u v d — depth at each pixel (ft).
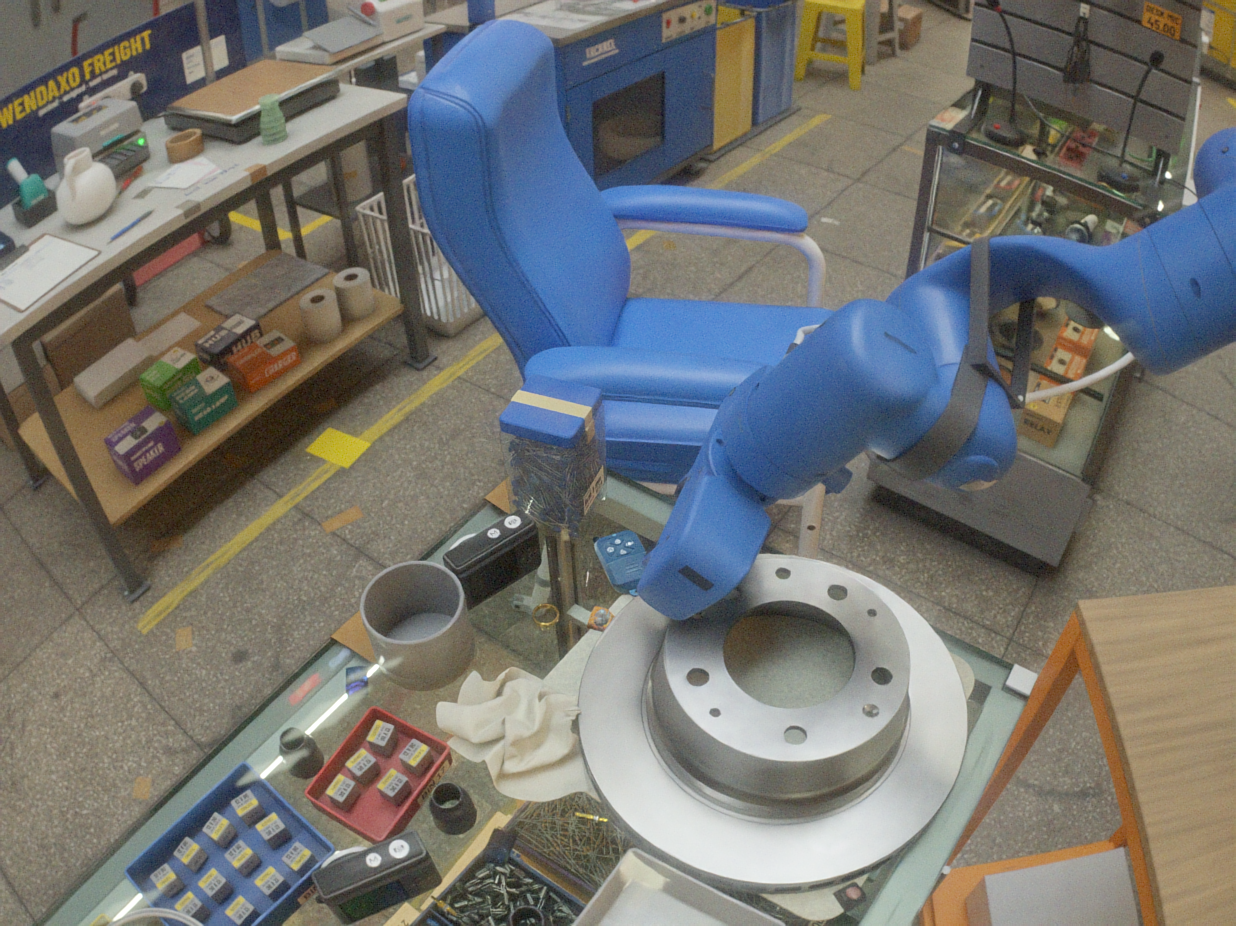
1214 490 7.142
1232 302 1.358
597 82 8.676
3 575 6.562
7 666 5.875
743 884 1.878
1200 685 2.557
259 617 6.351
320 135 6.200
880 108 13.240
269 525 7.014
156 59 6.765
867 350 1.633
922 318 1.842
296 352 7.357
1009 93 5.314
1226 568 6.471
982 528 6.540
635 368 4.678
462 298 8.610
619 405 5.495
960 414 1.687
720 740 1.873
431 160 4.358
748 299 9.161
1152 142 4.436
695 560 1.908
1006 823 5.092
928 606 6.372
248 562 6.733
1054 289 1.773
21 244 5.442
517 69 4.601
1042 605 6.327
